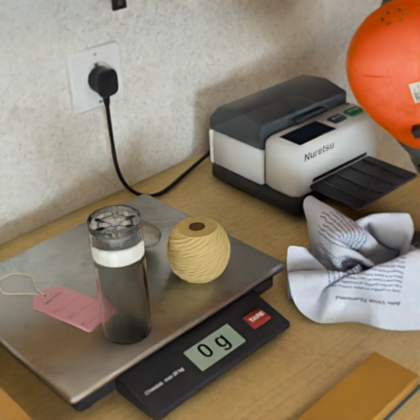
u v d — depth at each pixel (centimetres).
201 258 79.7
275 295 86.6
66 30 94.5
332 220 83.1
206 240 79.6
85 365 72.0
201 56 112.2
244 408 71.7
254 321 78.9
